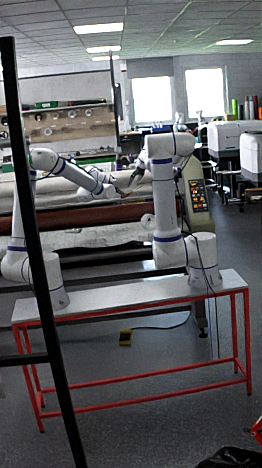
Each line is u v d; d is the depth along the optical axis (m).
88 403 2.975
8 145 1.482
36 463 2.426
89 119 8.657
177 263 2.714
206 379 3.196
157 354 3.540
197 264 2.751
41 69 11.332
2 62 1.321
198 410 2.874
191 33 7.157
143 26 5.961
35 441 2.608
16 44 6.399
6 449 2.527
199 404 2.932
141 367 3.376
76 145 8.758
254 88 12.488
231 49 10.894
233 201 7.223
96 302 2.652
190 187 3.615
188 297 2.696
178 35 7.318
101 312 2.583
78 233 3.439
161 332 3.867
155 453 2.513
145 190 3.641
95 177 3.176
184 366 3.128
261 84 12.494
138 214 3.669
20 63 9.762
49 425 2.756
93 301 2.667
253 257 5.427
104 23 5.387
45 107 8.230
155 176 2.581
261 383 3.113
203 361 3.418
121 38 7.087
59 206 3.494
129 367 3.381
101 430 2.713
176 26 6.177
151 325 3.992
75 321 3.863
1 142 1.474
